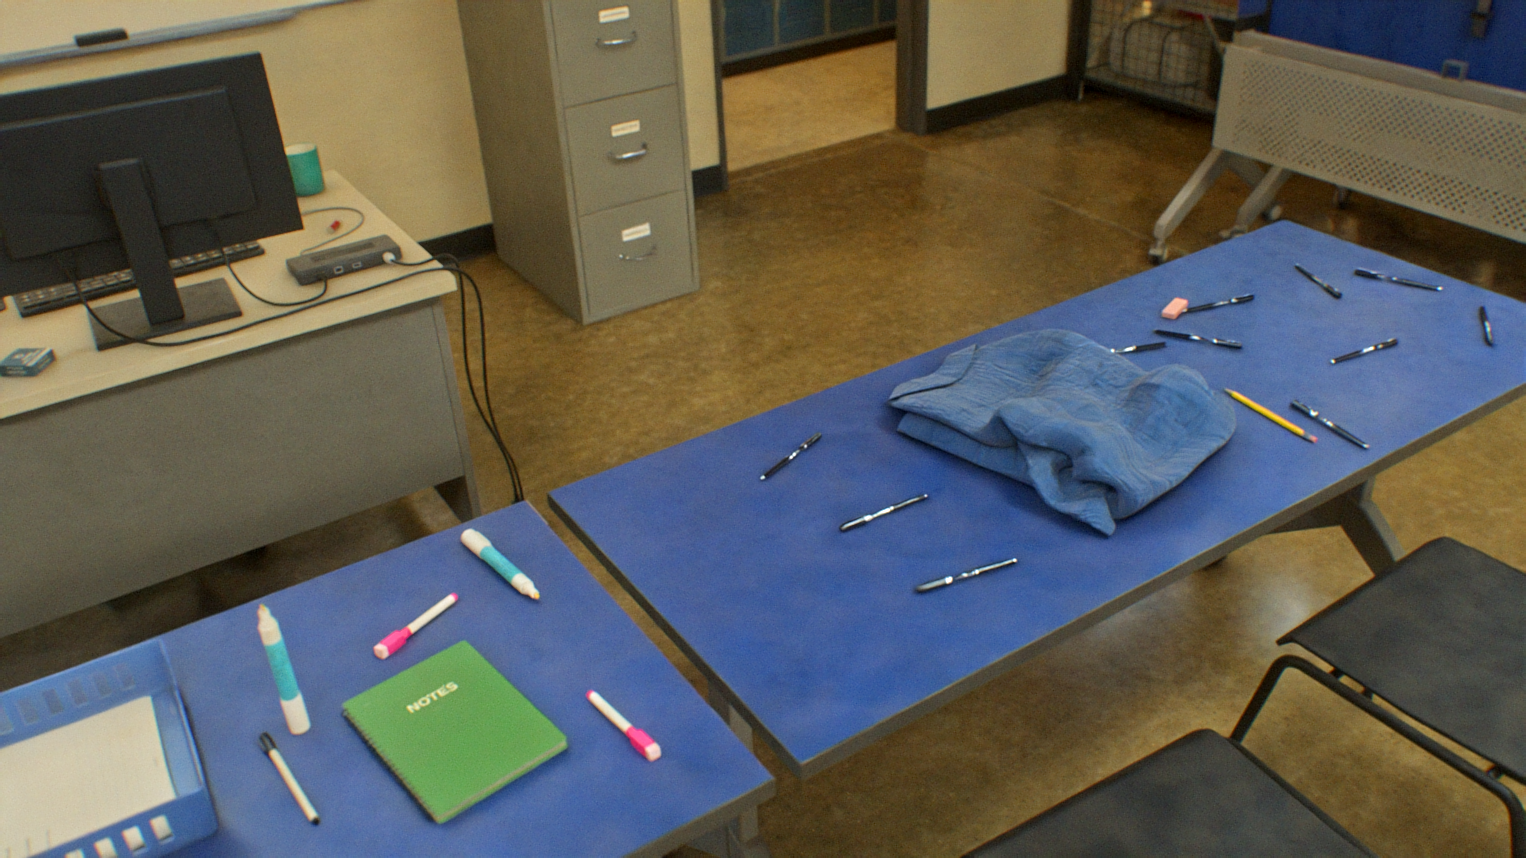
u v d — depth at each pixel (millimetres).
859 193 4644
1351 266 2179
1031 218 4366
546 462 3158
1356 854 1499
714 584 1506
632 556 1561
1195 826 1543
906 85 5110
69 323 2242
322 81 3791
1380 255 2212
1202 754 1637
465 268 4219
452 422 2503
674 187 3785
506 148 3895
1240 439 1725
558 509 1672
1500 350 1904
